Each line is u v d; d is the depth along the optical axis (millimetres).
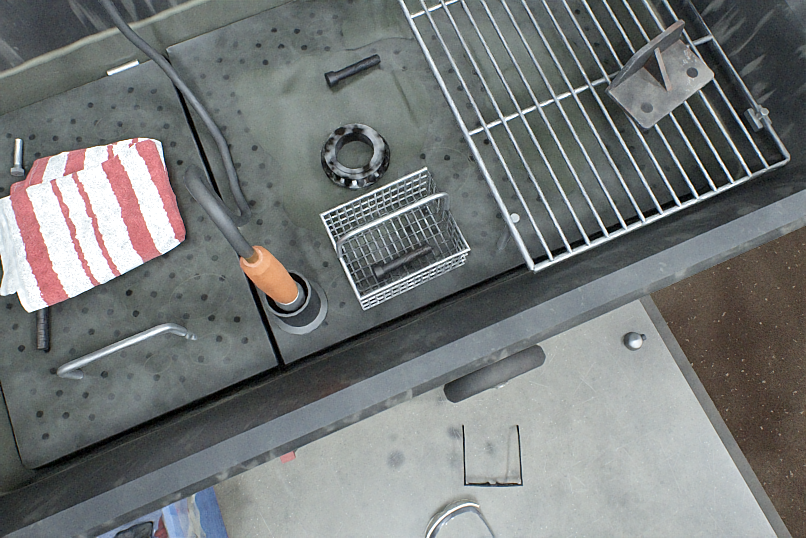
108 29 724
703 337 1575
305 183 731
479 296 635
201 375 679
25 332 692
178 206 727
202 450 496
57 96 763
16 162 732
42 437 664
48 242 683
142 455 541
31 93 760
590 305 522
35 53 713
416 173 666
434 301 697
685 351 1566
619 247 596
